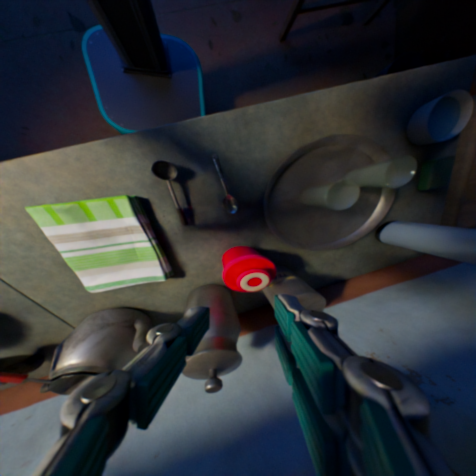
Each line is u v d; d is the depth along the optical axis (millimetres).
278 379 270
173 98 654
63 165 236
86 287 297
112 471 217
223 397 266
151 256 296
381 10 852
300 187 313
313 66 897
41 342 355
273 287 315
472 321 280
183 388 294
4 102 741
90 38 550
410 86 278
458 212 455
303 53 866
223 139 259
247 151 273
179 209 274
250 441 212
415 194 377
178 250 325
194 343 76
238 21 772
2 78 711
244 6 756
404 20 855
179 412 261
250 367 299
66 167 237
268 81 888
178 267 341
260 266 268
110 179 253
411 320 307
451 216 465
